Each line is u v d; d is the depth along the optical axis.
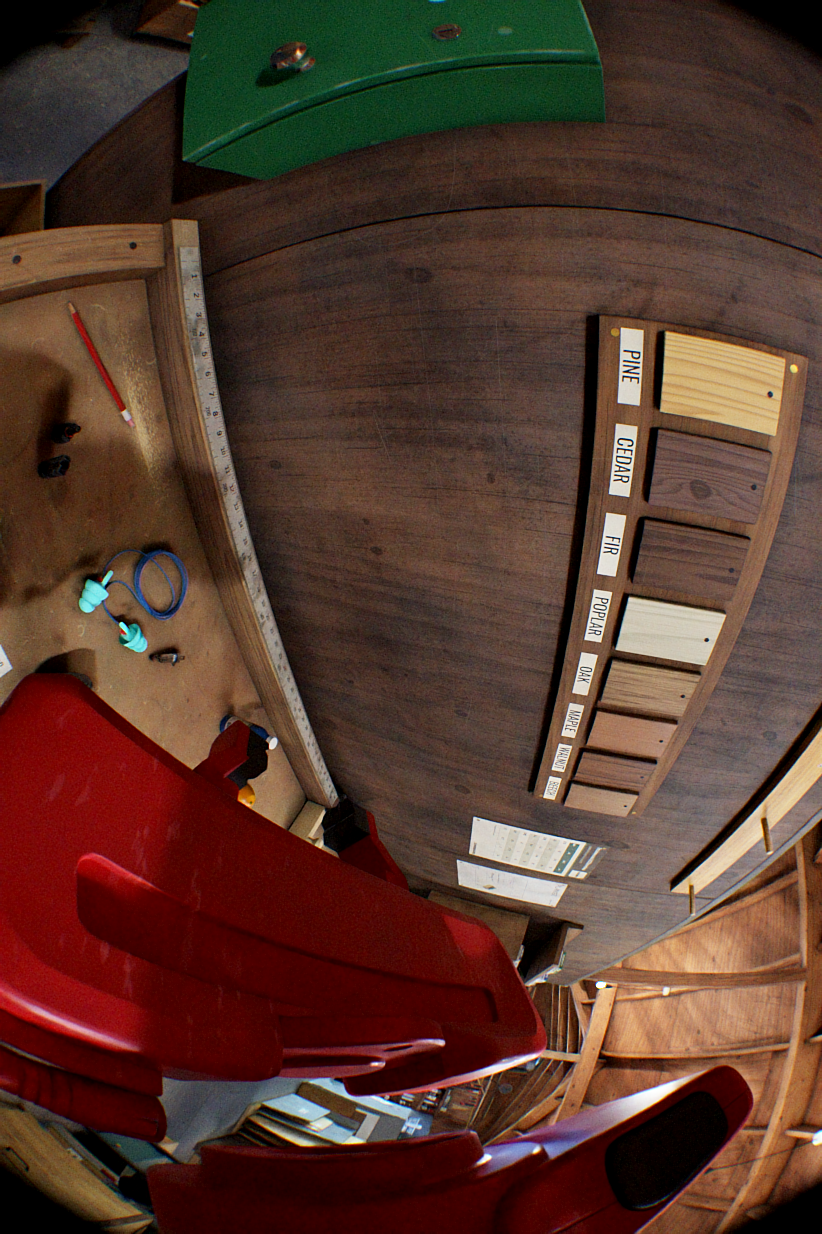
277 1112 2.074
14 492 0.279
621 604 0.440
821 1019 0.831
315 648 0.697
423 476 0.456
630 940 1.068
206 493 0.486
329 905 0.096
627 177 0.202
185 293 0.338
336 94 0.144
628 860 0.756
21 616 0.310
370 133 0.217
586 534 0.412
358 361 0.401
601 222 0.241
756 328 0.240
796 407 0.253
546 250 0.276
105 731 0.075
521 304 0.316
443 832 0.934
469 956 0.125
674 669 0.452
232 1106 1.656
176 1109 1.111
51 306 0.241
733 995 1.720
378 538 0.526
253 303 0.391
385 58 0.109
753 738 0.477
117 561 0.420
